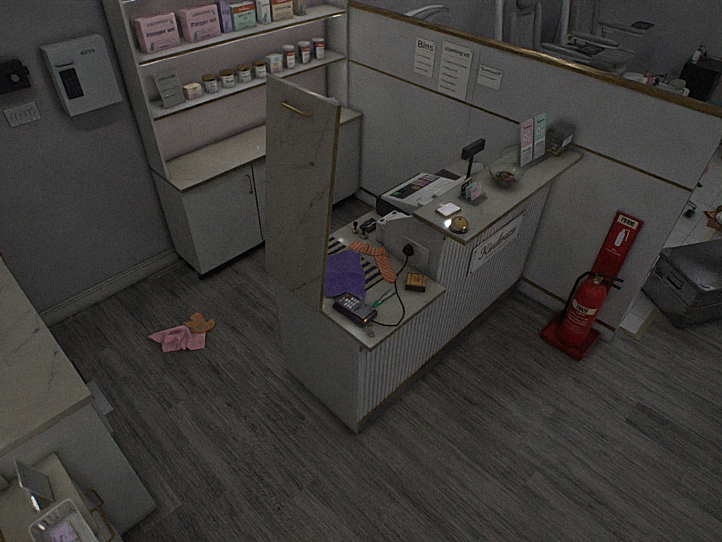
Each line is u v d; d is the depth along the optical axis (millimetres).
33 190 2552
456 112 2980
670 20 5302
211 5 2617
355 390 2251
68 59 2294
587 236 2744
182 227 3071
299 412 2591
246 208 3233
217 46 2886
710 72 4900
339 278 2237
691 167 2190
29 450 1535
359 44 3274
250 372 2775
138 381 2712
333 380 2378
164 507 2207
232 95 2890
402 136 3401
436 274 2224
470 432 2522
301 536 2130
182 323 3038
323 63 3269
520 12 4245
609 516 2210
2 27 2112
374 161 3735
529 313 3158
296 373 2703
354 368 2147
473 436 2505
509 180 2235
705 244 3167
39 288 2842
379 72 3267
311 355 2426
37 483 1458
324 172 1712
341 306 2072
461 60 2778
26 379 1642
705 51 5207
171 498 2238
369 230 2503
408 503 2246
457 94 2909
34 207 2598
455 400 2664
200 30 2627
